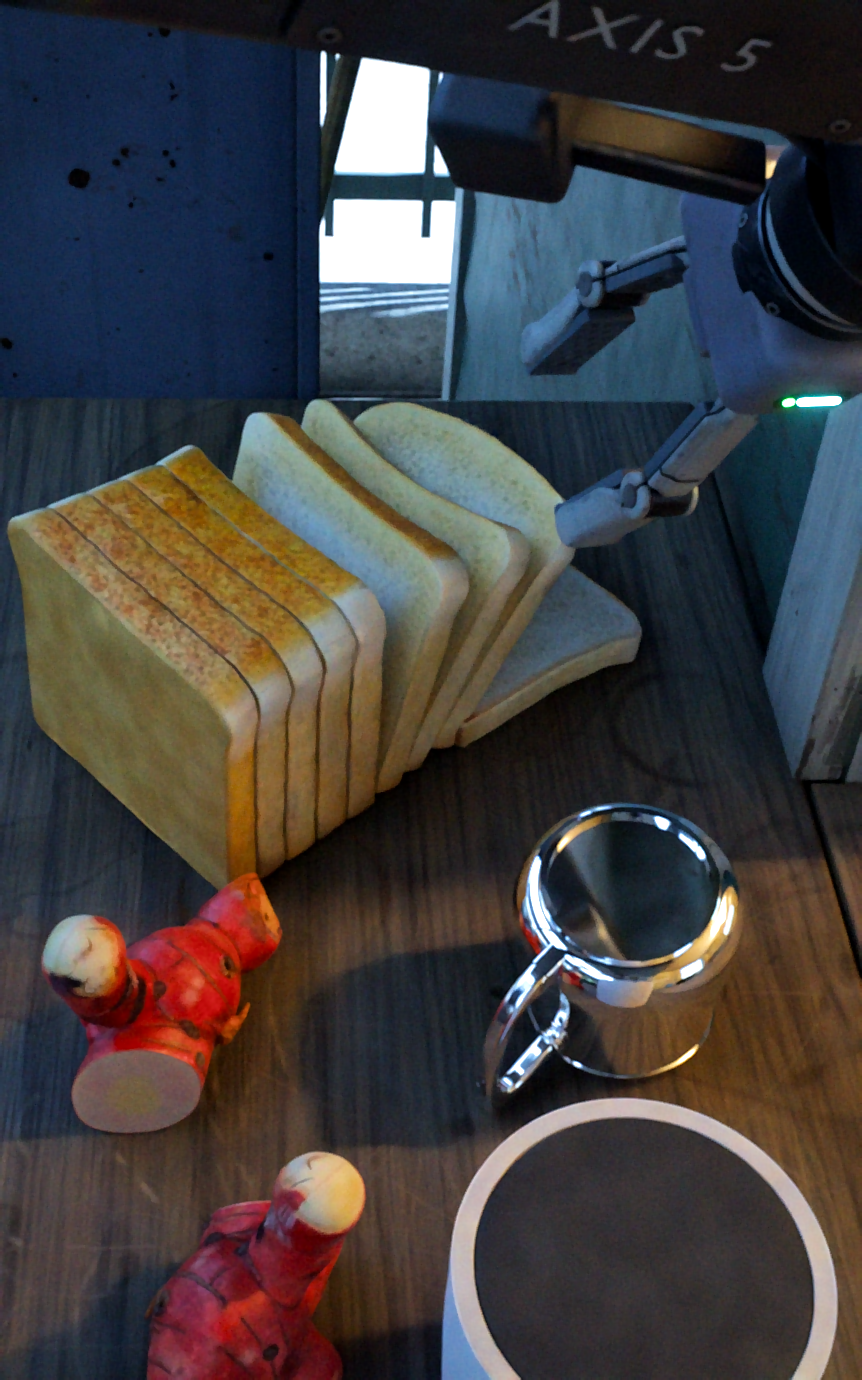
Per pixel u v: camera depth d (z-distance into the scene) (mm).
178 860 609
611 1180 417
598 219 1121
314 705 564
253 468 645
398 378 2388
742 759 659
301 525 629
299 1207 435
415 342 2348
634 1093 550
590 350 461
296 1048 556
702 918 510
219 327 1014
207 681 536
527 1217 409
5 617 693
